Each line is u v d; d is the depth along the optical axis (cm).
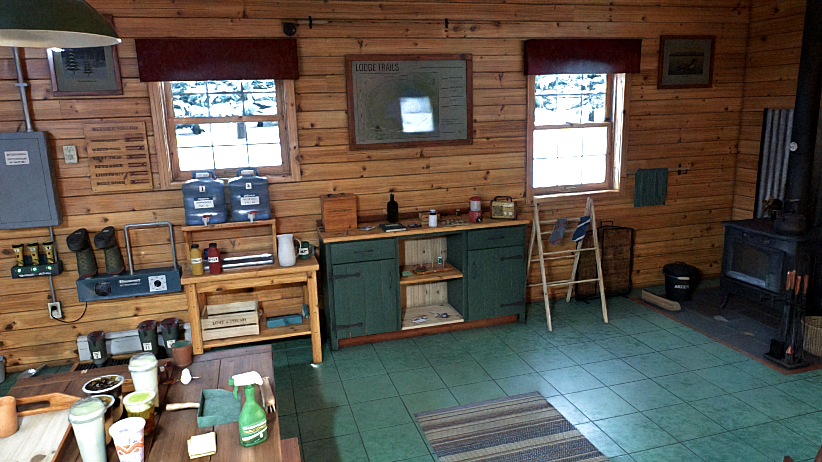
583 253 507.8
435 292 473.7
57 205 378.9
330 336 418.5
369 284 410.6
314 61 411.6
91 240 394.3
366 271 408.0
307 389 358.8
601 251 512.7
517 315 456.8
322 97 418.2
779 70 483.5
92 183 385.6
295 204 428.3
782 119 480.9
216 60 384.8
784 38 476.4
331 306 408.1
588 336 425.8
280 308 441.0
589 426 308.1
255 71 393.4
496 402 334.8
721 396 334.5
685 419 311.8
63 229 388.1
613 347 405.4
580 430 304.6
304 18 404.1
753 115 512.2
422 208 457.0
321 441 302.1
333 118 423.4
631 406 326.8
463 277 432.7
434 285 472.2
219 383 209.0
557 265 502.8
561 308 485.1
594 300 502.0
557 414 319.9
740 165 530.7
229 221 392.1
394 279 415.2
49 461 163.4
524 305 452.6
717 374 361.2
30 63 363.8
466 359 393.8
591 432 302.4
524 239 440.8
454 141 450.9
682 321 447.2
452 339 428.2
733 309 469.0
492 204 439.6
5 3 120.2
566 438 296.8
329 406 337.5
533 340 421.7
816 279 411.5
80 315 401.9
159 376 211.8
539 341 419.6
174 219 406.6
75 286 397.3
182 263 414.1
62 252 390.8
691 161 520.3
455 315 448.1
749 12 505.8
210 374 216.5
